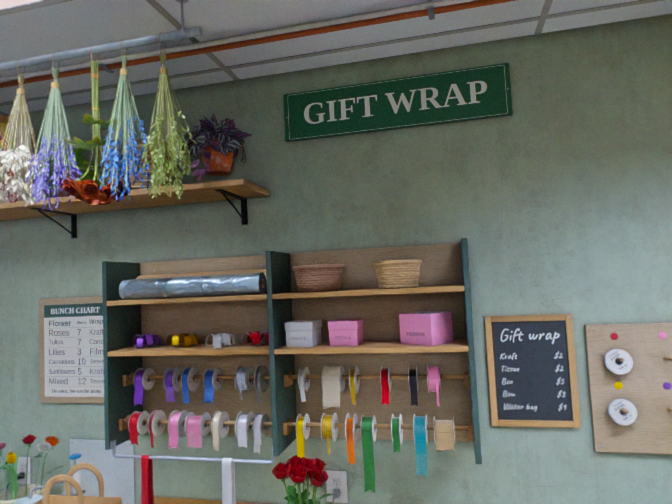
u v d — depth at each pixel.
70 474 1.638
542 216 1.853
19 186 1.627
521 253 1.864
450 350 1.673
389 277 1.775
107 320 2.000
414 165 1.977
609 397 1.752
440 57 1.976
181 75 2.105
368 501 1.949
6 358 2.396
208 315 2.140
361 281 1.989
